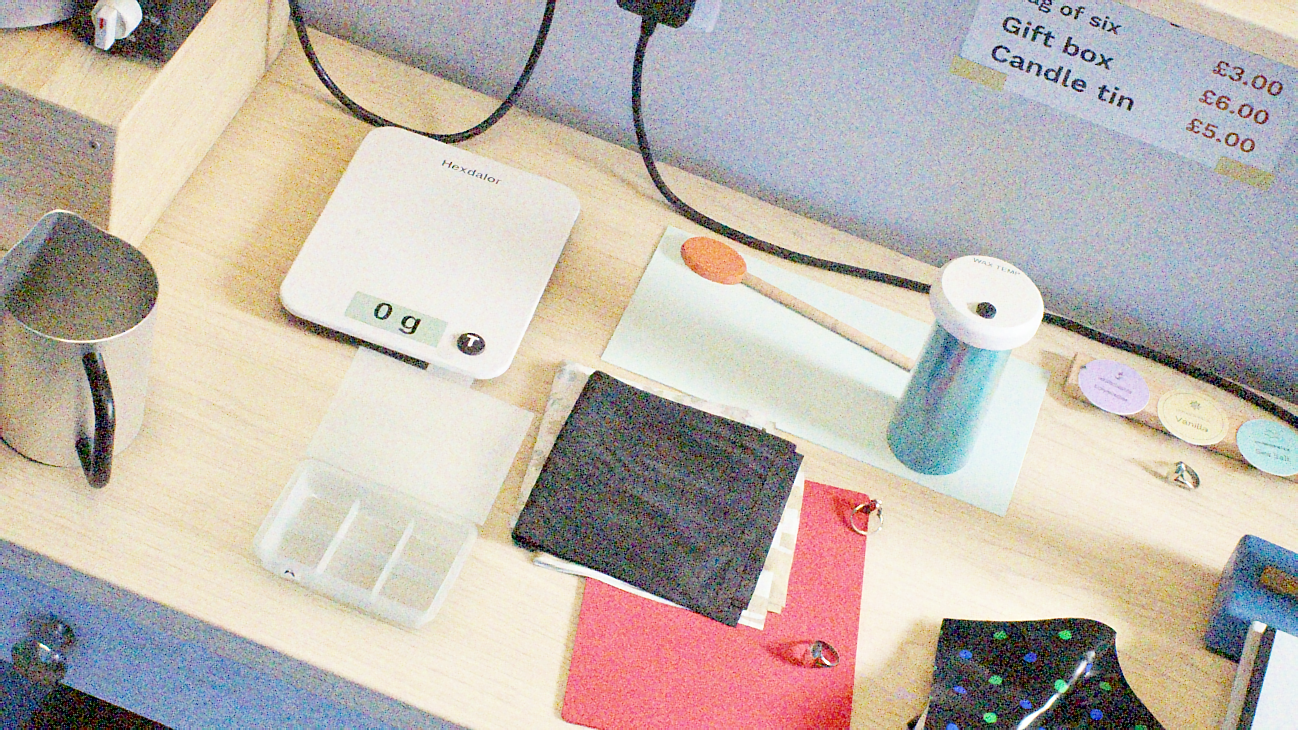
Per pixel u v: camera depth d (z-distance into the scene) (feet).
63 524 5.006
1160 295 5.930
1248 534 5.413
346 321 5.428
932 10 5.639
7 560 4.998
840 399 5.636
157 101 5.281
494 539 5.191
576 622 5.092
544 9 5.962
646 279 5.768
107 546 4.992
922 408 5.431
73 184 5.260
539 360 5.545
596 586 5.150
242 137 5.826
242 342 5.413
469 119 6.016
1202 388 5.893
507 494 5.277
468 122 6.008
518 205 5.767
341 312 5.443
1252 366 5.976
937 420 5.427
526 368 5.522
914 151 5.890
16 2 5.172
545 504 5.212
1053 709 5.047
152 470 5.138
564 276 5.731
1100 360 5.816
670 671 5.044
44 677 5.088
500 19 6.020
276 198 5.717
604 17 5.924
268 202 5.704
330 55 6.070
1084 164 5.768
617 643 5.065
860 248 5.983
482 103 6.062
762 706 5.031
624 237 5.852
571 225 5.759
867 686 5.127
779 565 5.266
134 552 4.995
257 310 5.482
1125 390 5.766
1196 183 5.708
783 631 5.167
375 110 5.973
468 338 5.452
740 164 6.069
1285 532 5.639
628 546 5.186
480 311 5.524
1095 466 5.660
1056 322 5.925
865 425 5.599
